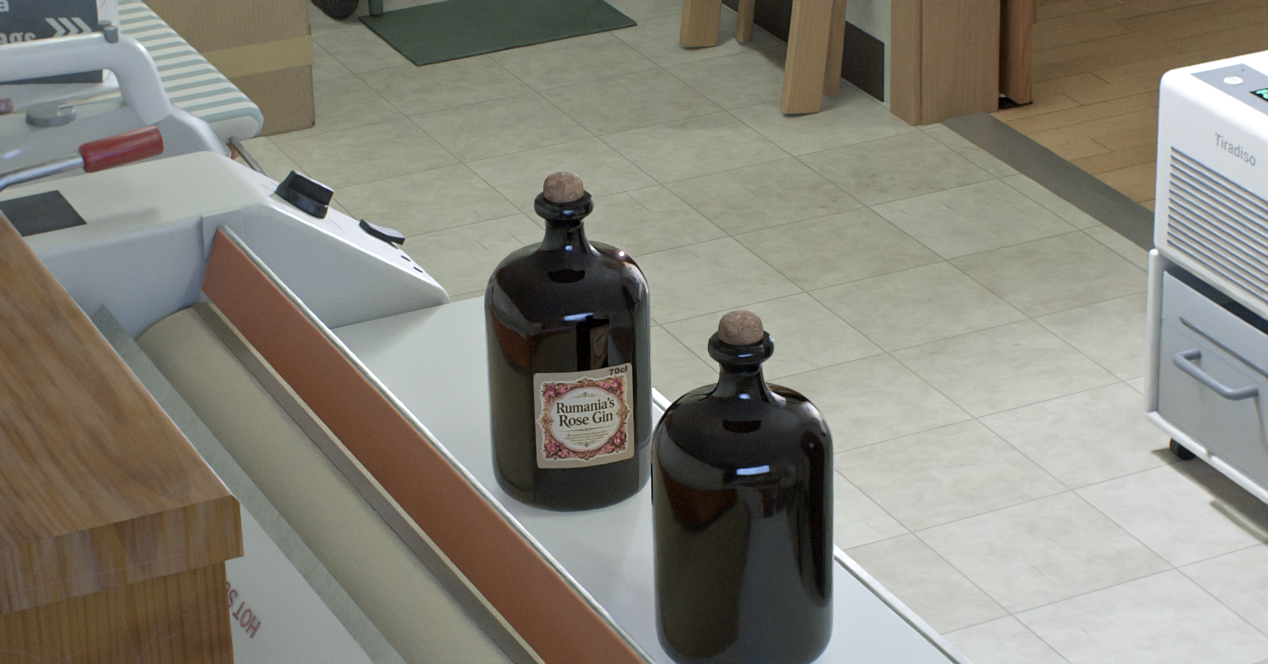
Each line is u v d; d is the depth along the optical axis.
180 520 1.388
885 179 5.022
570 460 2.112
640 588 2.044
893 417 4.282
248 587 1.947
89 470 1.418
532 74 5.478
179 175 2.403
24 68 2.647
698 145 5.168
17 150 2.647
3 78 2.646
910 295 4.630
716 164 5.094
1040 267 4.707
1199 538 3.962
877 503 4.067
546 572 1.868
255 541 1.969
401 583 1.972
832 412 4.300
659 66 5.497
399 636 1.934
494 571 1.919
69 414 1.469
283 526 2.007
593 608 1.823
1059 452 4.179
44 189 2.386
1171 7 5.711
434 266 4.765
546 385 2.090
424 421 2.264
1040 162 5.056
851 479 4.127
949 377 4.386
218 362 2.258
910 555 3.944
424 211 4.953
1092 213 4.878
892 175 5.036
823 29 5.226
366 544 2.018
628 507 2.142
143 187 2.384
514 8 5.761
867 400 4.330
